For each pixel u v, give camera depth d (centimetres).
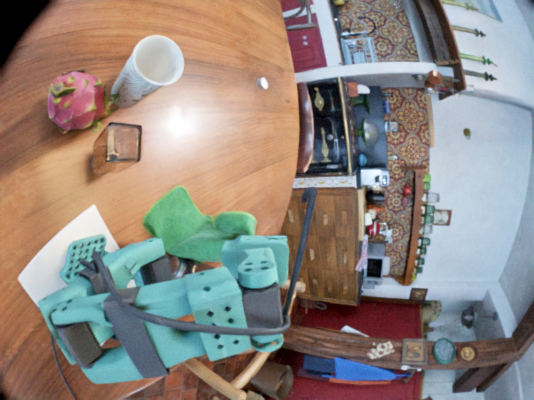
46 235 12.6
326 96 151.4
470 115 145.7
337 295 251.2
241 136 49.0
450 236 214.2
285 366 184.7
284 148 71.3
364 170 187.4
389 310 294.2
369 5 125.0
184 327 8.6
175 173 32.7
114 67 16.5
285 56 66.7
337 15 138.1
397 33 134.5
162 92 26.5
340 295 249.4
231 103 43.8
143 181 26.9
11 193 6.7
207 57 33.4
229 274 11.7
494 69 79.0
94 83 11.3
